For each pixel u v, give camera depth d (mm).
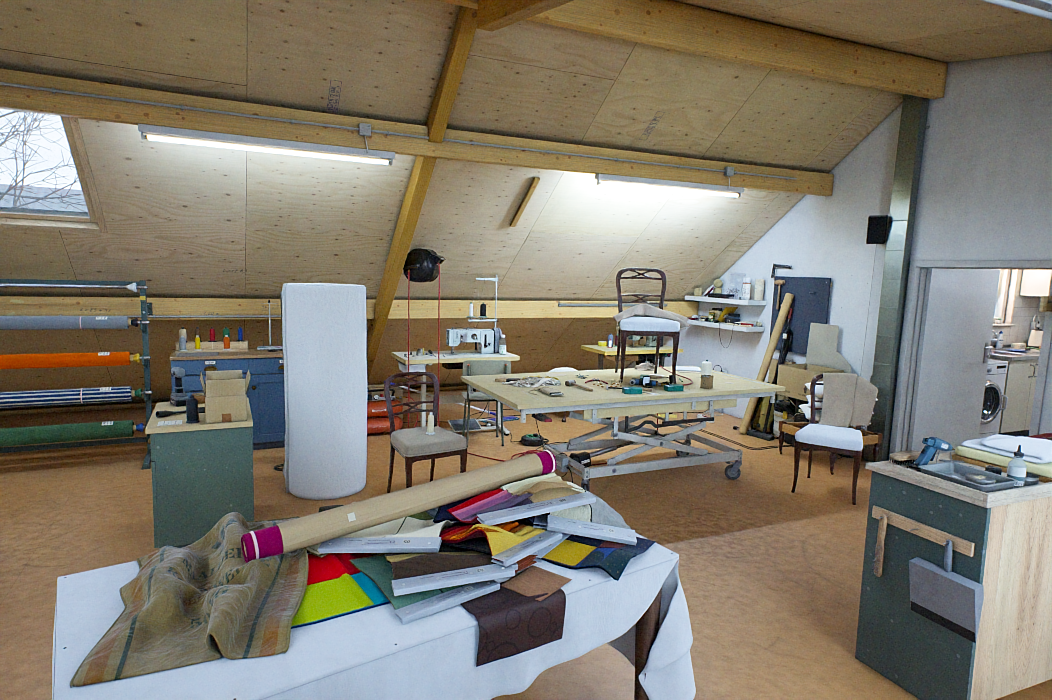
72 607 1799
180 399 4050
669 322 4980
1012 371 6789
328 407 4521
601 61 4561
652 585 2159
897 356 5791
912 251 5668
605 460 5739
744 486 5170
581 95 4790
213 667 1548
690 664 2277
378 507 2133
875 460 5791
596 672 2743
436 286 6586
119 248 5121
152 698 1440
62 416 6753
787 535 4237
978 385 6194
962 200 5291
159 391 7195
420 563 1900
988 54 4989
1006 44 4655
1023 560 2540
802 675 2781
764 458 5969
